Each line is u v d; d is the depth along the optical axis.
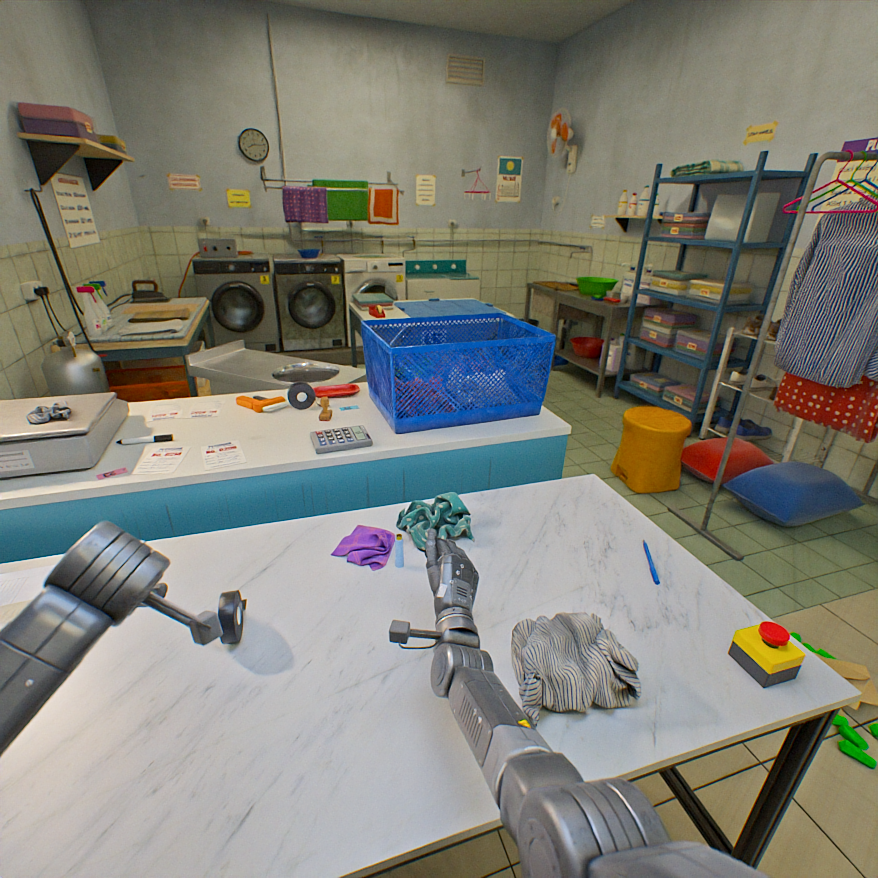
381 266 4.654
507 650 0.821
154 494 1.119
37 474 1.118
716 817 1.271
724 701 0.742
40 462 1.090
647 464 2.665
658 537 1.116
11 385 2.040
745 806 1.297
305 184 4.739
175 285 4.738
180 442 1.283
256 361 2.171
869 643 1.800
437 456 1.321
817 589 2.049
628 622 0.881
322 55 4.380
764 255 3.159
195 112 4.261
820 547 2.309
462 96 4.861
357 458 1.247
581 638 0.763
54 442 1.083
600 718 0.713
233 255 4.271
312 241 4.934
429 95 4.767
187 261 4.688
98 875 0.543
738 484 2.545
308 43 4.316
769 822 0.905
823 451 2.917
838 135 2.711
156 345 2.560
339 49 4.401
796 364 2.262
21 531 1.061
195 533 1.190
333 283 4.581
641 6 3.909
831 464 2.915
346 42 4.397
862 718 1.534
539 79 5.022
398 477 1.309
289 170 4.650
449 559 0.774
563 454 1.460
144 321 2.855
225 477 1.156
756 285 3.232
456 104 4.872
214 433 1.337
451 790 0.621
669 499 2.676
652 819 0.364
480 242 5.512
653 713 0.721
